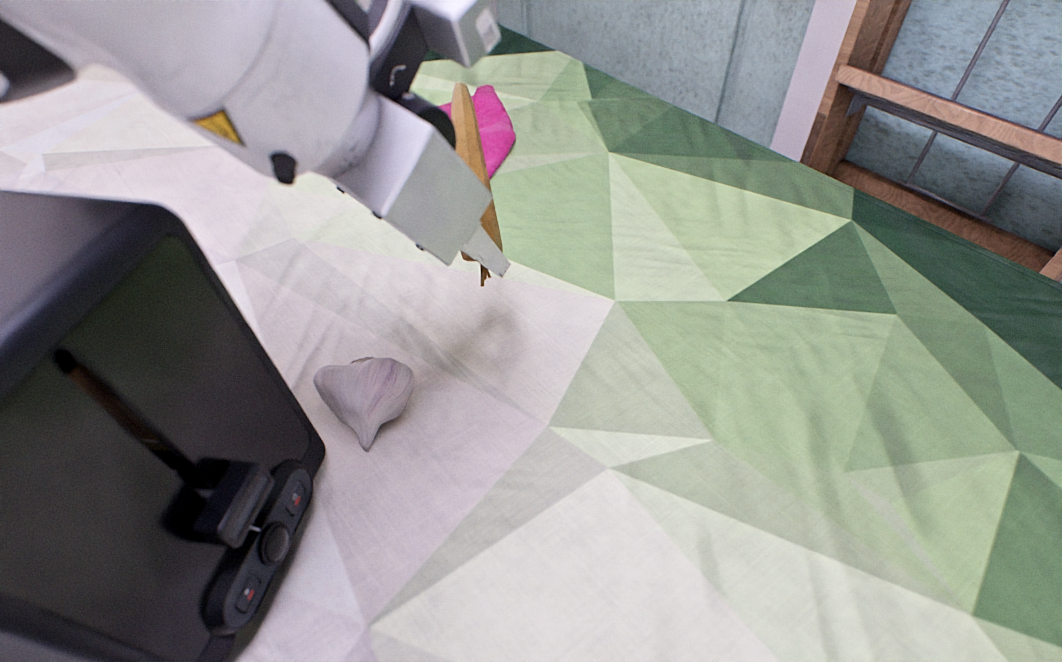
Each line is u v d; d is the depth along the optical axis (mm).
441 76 775
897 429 403
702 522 359
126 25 177
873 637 315
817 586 333
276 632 318
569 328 468
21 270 189
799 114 900
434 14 250
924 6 717
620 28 1110
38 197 219
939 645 312
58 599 198
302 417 340
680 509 364
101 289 200
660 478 379
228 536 261
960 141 763
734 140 662
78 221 208
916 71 760
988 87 710
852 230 551
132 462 222
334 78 224
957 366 440
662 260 523
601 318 475
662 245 538
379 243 541
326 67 220
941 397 421
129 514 224
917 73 761
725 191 595
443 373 438
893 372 437
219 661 291
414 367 442
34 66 195
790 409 415
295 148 235
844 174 884
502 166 628
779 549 347
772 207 576
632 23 1082
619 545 349
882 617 322
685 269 515
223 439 273
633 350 452
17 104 728
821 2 792
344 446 396
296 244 541
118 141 667
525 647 312
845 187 599
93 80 772
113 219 209
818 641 314
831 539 351
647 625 319
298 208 579
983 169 760
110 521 216
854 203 580
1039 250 740
